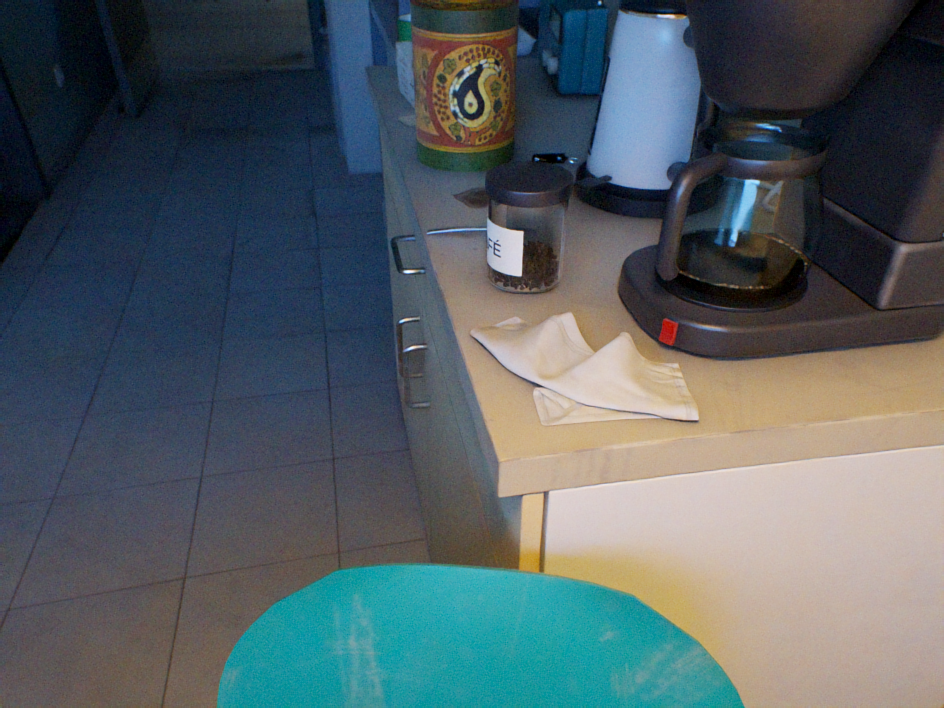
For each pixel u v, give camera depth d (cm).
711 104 81.2
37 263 275.8
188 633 149.4
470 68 98.8
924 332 68.4
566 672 59.2
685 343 66.9
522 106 132.1
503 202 72.0
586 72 133.6
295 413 205.0
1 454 192.7
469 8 96.6
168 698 138.9
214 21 616.9
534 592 58.1
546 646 58.8
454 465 98.5
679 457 59.6
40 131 328.3
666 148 89.6
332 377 218.7
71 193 328.3
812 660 78.0
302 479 183.7
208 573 161.1
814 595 72.4
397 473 185.2
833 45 54.7
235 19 625.8
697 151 65.0
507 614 58.6
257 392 212.8
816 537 67.9
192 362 225.2
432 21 97.0
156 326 241.7
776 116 60.0
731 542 66.3
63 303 253.0
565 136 118.9
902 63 61.6
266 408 206.9
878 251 65.4
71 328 240.4
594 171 95.7
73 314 247.3
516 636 58.9
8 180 316.6
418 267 107.4
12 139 307.7
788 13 53.4
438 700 61.5
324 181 345.5
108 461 189.9
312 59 528.1
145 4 659.2
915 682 83.0
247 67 505.3
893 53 62.4
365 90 334.9
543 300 76.4
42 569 163.1
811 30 53.8
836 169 69.5
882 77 63.6
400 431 198.4
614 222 92.1
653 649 57.0
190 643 147.6
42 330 239.4
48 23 360.3
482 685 60.6
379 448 192.8
